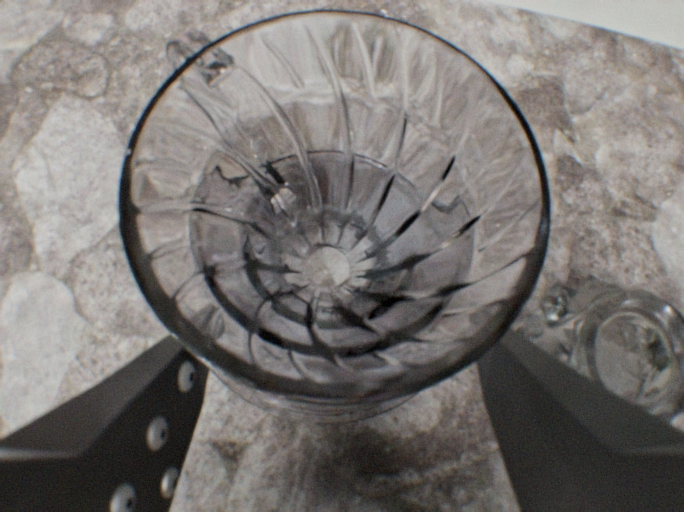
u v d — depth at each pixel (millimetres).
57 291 180
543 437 90
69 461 67
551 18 236
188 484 163
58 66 209
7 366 170
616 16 242
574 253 198
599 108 221
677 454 56
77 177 194
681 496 55
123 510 80
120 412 81
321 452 170
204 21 221
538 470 92
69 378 171
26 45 212
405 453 171
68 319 177
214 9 223
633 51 234
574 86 224
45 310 177
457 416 176
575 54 230
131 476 85
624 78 228
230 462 167
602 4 244
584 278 195
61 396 169
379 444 172
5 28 215
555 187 206
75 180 193
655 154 216
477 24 230
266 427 171
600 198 206
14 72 207
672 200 209
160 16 221
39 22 217
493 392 112
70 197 191
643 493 62
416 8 231
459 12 232
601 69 228
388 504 166
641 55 234
